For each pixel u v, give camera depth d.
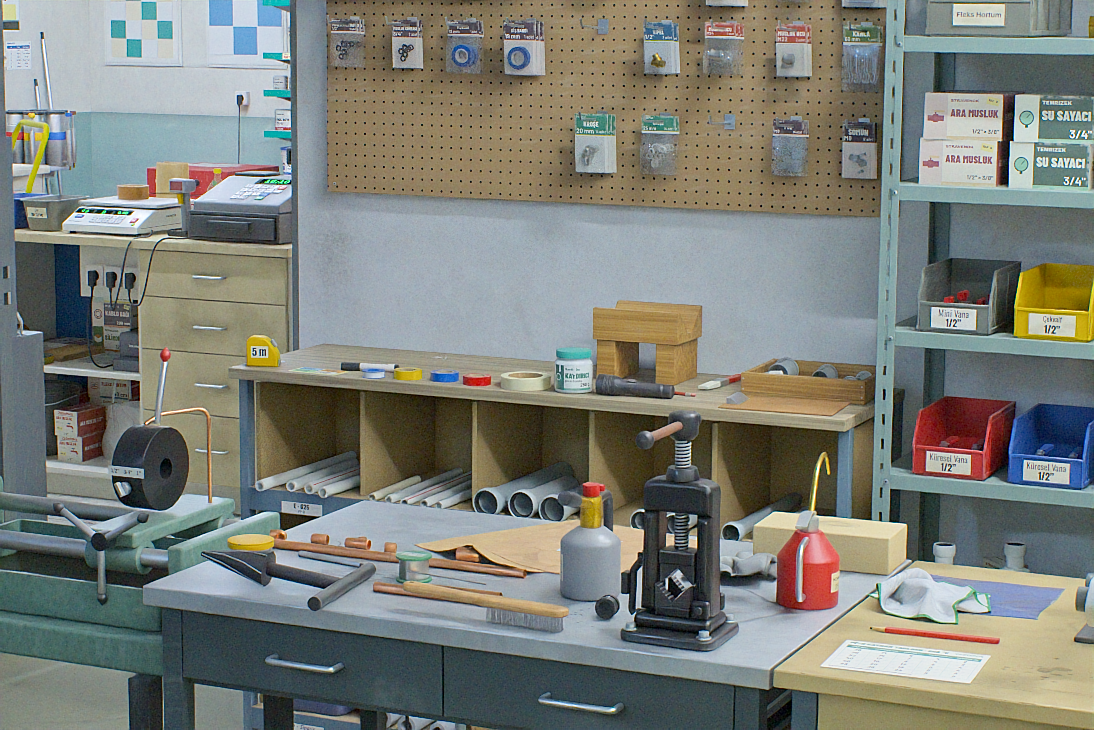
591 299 5.313
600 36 5.190
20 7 12.242
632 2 5.147
